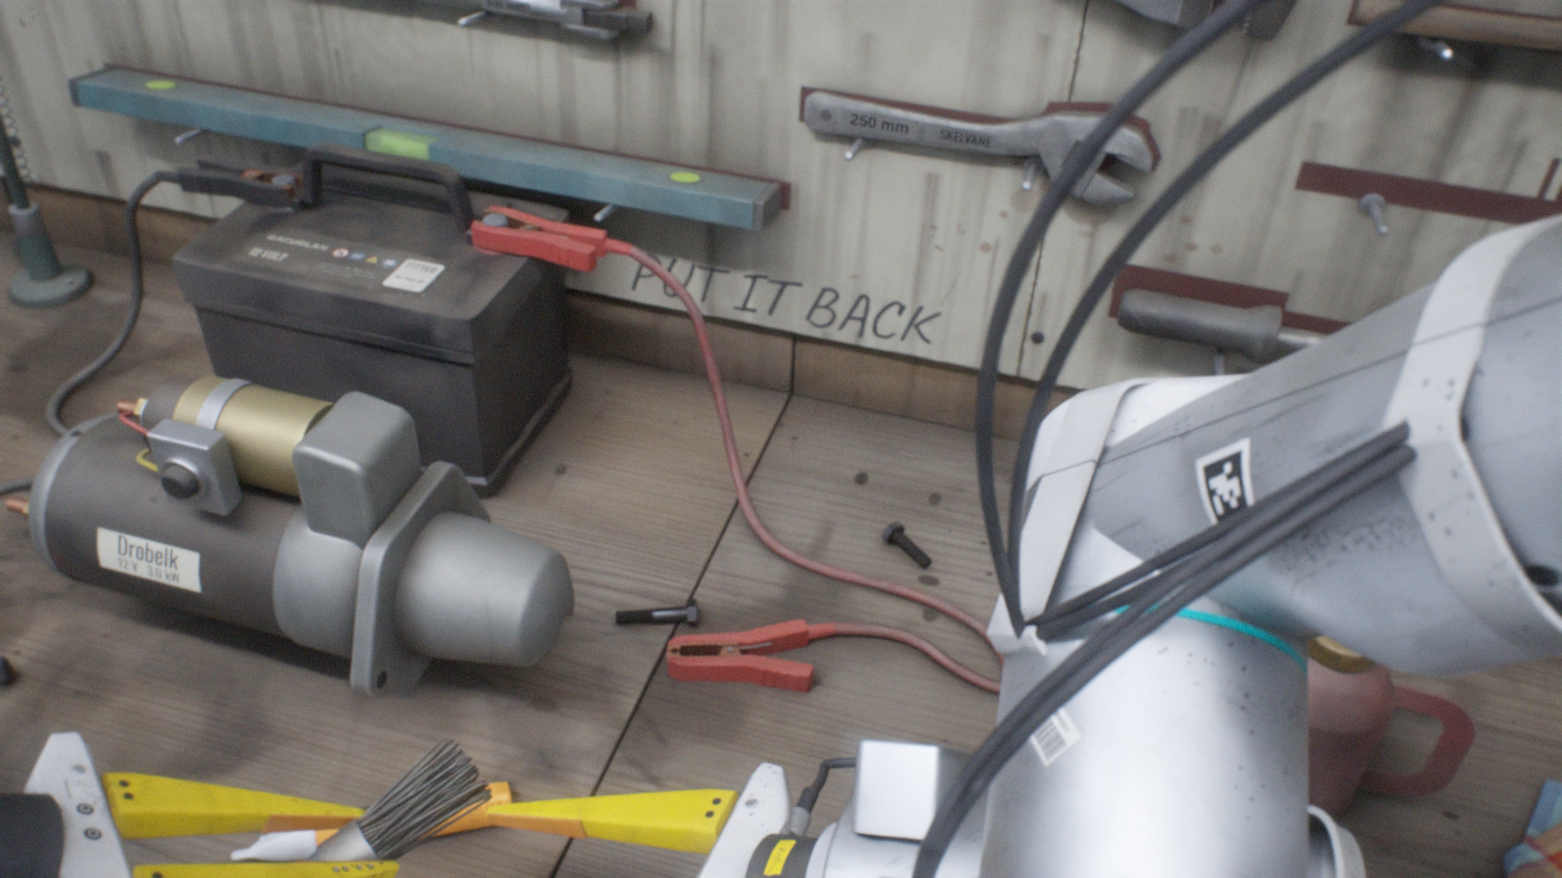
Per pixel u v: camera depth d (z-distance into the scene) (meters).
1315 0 0.815
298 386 0.986
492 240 0.956
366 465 0.728
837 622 0.899
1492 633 0.333
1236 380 0.410
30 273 1.189
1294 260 0.917
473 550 0.770
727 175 1.004
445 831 0.760
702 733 0.834
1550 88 0.806
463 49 1.009
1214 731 0.390
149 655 0.866
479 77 1.020
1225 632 0.406
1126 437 0.444
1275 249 0.916
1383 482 0.331
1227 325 0.915
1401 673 0.900
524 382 1.020
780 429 1.090
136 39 1.093
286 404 0.752
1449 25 0.771
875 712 0.853
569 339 1.163
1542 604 0.311
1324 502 0.319
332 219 0.995
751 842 0.568
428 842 0.762
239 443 0.745
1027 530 0.455
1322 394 0.354
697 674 0.863
